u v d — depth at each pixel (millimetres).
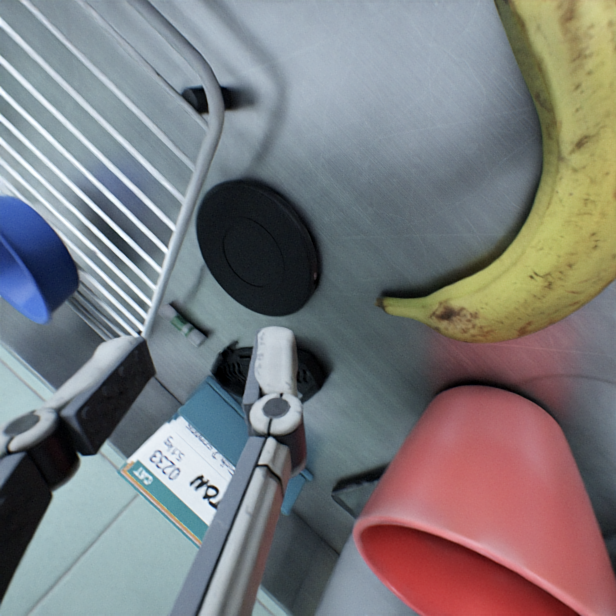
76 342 419
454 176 140
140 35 178
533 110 117
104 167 256
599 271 108
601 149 93
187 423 339
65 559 340
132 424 409
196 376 380
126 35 183
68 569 338
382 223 168
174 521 314
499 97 119
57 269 283
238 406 360
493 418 161
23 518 62
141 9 136
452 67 121
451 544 189
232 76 165
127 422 407
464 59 119
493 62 115
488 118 124
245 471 58
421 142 139
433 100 130
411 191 152
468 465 138
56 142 219
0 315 391
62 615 321
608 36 82
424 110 133
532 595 161
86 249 346
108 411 87
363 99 142
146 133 215
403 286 182
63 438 75
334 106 149
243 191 190
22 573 320
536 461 141
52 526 347
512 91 117
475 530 114
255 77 160
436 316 158
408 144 142
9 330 388
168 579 375
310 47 141
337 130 154
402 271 177
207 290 276
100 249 331
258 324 266
